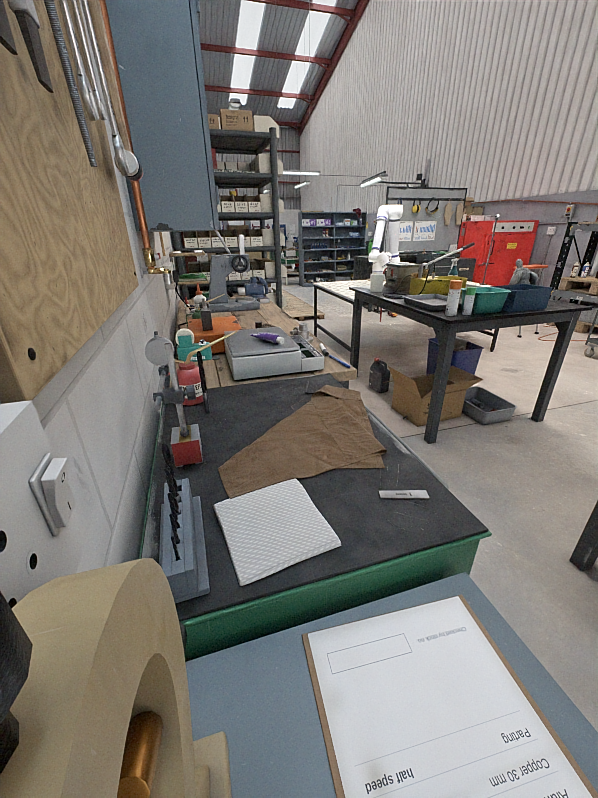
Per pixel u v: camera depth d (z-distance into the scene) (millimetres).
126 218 888
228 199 3228
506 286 2274
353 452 678
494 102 6431
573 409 2795
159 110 927
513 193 6328
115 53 859
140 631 155
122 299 615
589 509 1803
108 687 113
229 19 10314
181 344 1065
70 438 356
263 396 922
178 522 459
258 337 1207
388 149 9832
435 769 313
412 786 304
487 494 1915
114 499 470
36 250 297
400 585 490
